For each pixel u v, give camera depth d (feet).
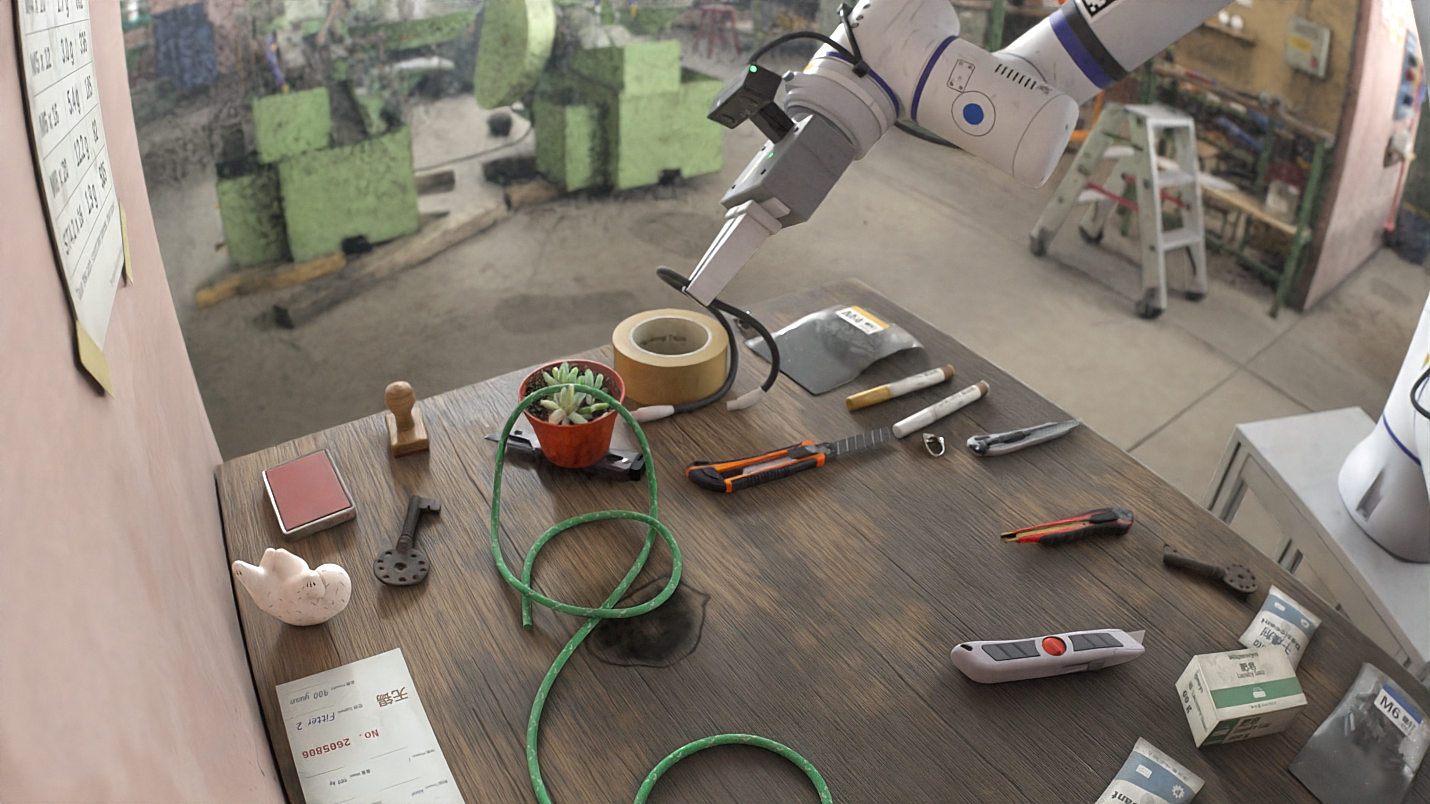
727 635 1.856
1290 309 10.063
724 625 1.882
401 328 8.655
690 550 2.093
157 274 2.023
